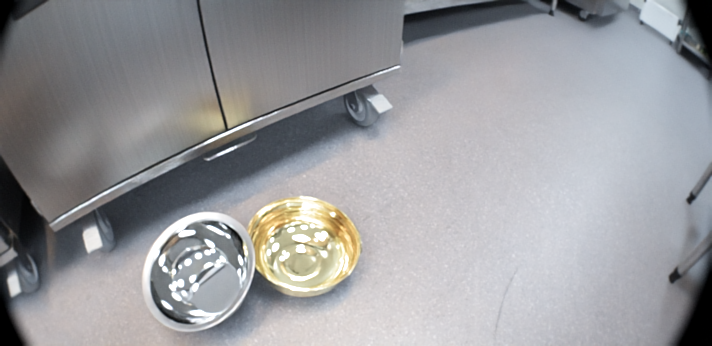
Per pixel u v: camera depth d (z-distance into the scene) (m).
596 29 1.872
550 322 0.529
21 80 0.300
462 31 1.475
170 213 0.720
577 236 0.670
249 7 0.508
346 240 0.641
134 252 0.636
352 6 0.630
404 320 0.561
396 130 0.932
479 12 1.720
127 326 0.508
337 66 0.707
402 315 0.568
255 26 0.538
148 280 0.517
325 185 0.790
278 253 0.638
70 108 0.393
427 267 0.639
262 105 0.652
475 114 0.995
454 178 0.807
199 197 0.758
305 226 0.680
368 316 0.568
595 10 1.768
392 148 0.881
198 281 0.601
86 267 0.588
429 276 0.625
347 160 0.849
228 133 0.640
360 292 0.603
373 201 0.758
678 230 0.639
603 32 1.856
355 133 0.922
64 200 0.460
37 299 0.492
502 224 0.707
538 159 0.857
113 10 0.361
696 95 1.382
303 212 0.668
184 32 0.463
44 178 0.409
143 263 0.619
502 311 0.560
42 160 0.392
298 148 0.879
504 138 0.917
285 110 0.696
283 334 0.539
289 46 0.606
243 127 0.655
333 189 0.782
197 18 0.463
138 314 0.532
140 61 0.442
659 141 0.947
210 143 0.626
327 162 0.843
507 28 1.571
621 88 1.225
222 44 0.521
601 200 0.745
